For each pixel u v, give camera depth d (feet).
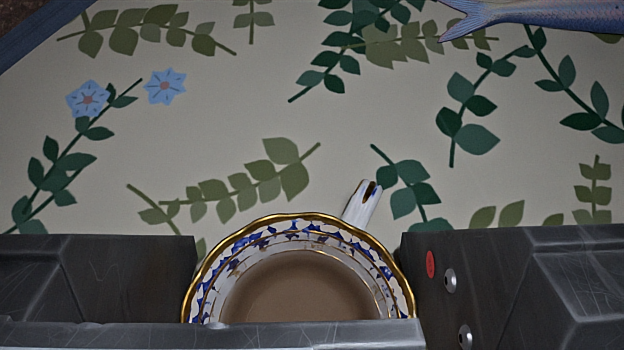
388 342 0.171
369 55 0.845
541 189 0.754
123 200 0.732
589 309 0.198
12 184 0.738
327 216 0.489
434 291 0.403
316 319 0.648
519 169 0.766
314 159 0.765
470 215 0.734
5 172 0.746
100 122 0.783
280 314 0.649
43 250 0.223
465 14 0.888
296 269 0.650
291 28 0.864
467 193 0.748
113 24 0.862
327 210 0.733
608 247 0.231
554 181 0.759
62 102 0.797
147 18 0.869
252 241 0.504
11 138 0.769
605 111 0.814
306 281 0.663
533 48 0.862
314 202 0.738
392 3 0.893
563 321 0.202
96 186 0.740
